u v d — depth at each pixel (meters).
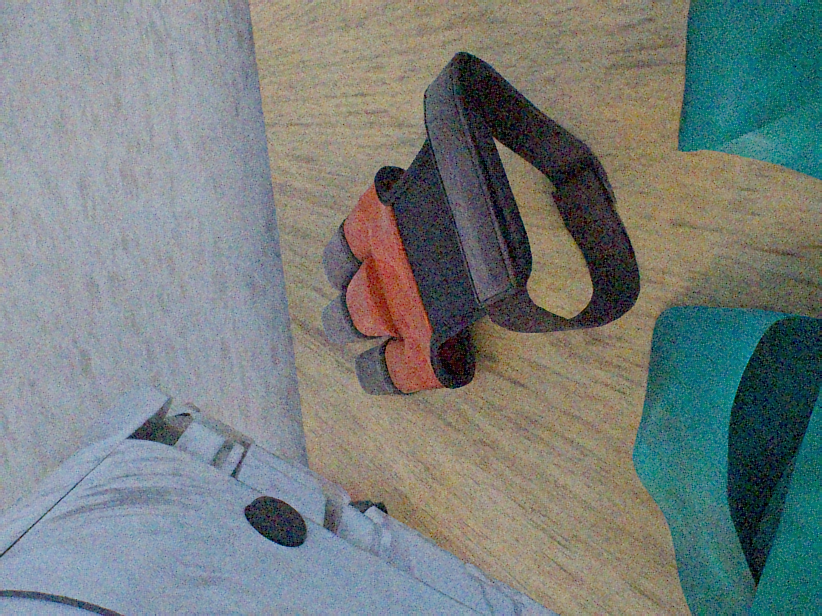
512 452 0.263
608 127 0.185
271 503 0.057
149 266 0.423
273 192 0.439
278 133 0.401
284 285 0.480
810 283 0.147
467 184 0.171
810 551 0.113
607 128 0.185
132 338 0.429
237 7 0.413
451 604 0.061
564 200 0.198
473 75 0.181
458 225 0.179
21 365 0.397
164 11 0.391
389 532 0.075
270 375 0.492
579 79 0.190
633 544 0.215
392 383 0.293
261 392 0.491
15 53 0.356
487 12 0.217
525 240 0.165
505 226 0.167
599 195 0.187
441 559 0.074
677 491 0.161
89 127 0.385
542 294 0.225
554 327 0.173
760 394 0.162
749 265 0.158
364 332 0.298
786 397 0.156
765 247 0.154
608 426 0.212
